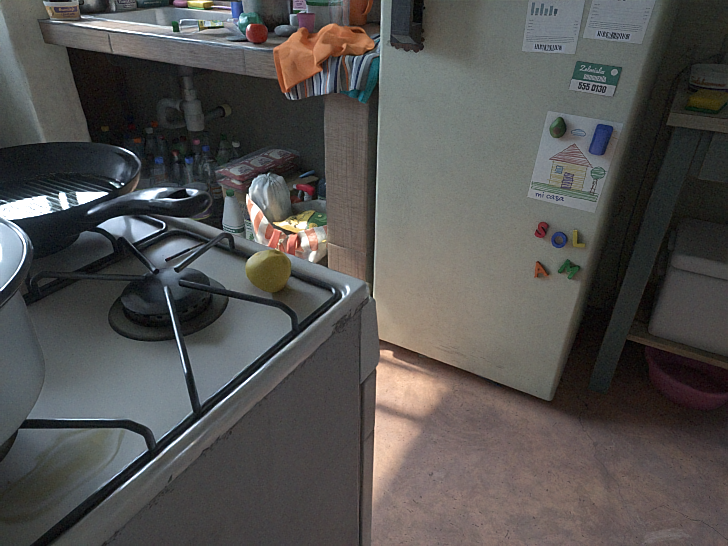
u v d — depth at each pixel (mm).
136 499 317
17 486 328
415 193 1387
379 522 1243
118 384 401
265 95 2294
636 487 1330
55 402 386
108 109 2596
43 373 346
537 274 1309
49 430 364
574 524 1245
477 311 1463
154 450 344
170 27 1731
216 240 532
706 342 1450
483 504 1285
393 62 1250
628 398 1584
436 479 1342
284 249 1733
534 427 1487
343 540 660
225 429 372
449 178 1317
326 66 1349
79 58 2407
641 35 986
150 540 342
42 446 353
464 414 1525
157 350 434
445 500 1293
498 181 1256
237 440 392
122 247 550
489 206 1297
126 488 315
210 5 2172
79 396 391
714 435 1472
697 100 1141
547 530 1231
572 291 1292
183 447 342
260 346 439
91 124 2541
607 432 1475
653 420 1514
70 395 392
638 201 1730
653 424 1501
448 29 1153
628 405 1561
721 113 1138
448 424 1493
